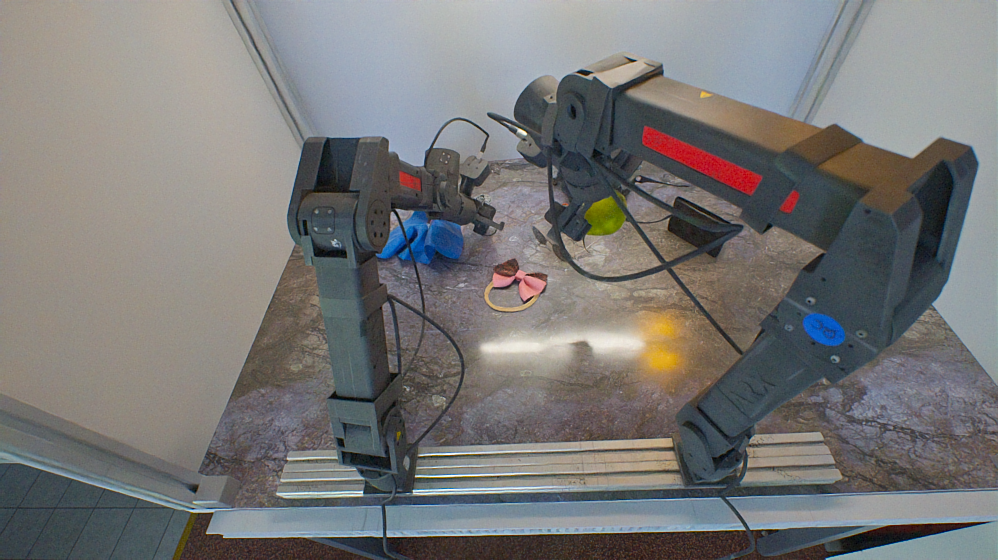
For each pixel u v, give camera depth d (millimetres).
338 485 588
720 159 280
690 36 858
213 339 701
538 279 806
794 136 258
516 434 637
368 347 454
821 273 242
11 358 426
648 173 996
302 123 966
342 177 441
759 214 273
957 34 629
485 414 662
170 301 622
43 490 1587
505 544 1324
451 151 712
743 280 773
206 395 678
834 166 234
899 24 725
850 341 248
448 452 601
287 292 873
